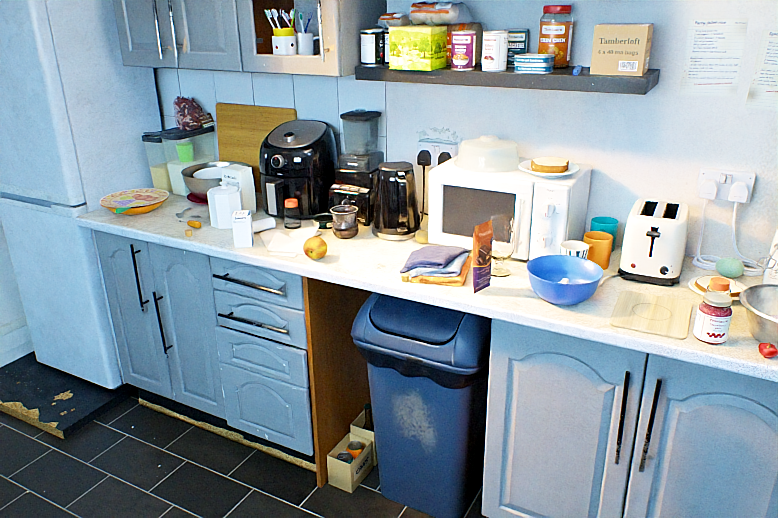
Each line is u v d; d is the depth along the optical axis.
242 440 2.621
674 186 1.976
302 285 2.088
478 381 1.985
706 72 1.830
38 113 2.463
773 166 1.829
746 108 1.811
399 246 2.140
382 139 2.411
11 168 2.675
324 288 2.167
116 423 2.775
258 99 2.629
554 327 1.654
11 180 2.705
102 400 2.857
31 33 2.325
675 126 1.917
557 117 2.076
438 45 1.974
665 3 1.821
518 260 2.011
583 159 2.082
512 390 1.832
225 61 2.249
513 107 2.135
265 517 2.260
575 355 1.692
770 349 1.443
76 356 2.935
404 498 2.283
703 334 1.518
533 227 1.922
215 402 2.533
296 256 2.071
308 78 2.477
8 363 3.162
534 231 1.925
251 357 2.300
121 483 2.432
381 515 2.259
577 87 1.785
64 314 2.863
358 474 2.380
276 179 2.337
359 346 2.065
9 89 2.500
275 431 2.383
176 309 2.442
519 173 1.973
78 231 2.608
